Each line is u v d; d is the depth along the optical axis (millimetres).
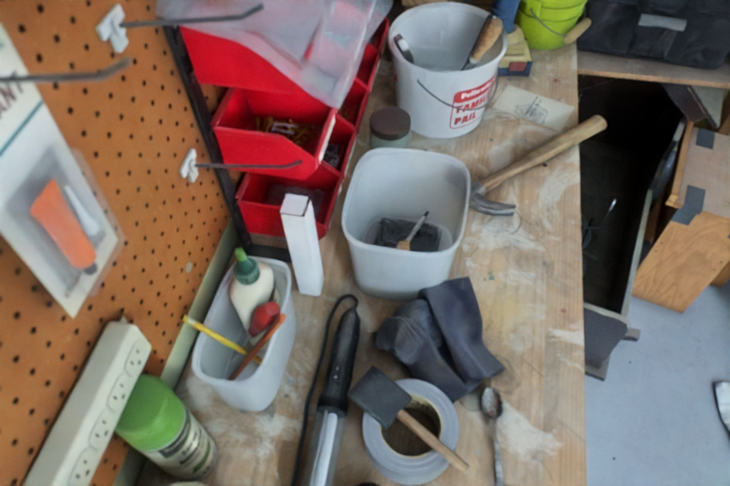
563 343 805
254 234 938
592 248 1769
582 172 1960
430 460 670
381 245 874
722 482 1473
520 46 1108
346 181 1002
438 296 793
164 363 693
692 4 1179
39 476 469
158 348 672
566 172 998
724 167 1497
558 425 736
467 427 739
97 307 539
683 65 1281
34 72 418
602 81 1515
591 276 1709
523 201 962
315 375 783
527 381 773
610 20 1256
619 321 1340
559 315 831
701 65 1265
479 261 892
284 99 770
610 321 1355
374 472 709
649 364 1671
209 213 759
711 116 1444
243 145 710
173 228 665
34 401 471
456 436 684
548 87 1136
